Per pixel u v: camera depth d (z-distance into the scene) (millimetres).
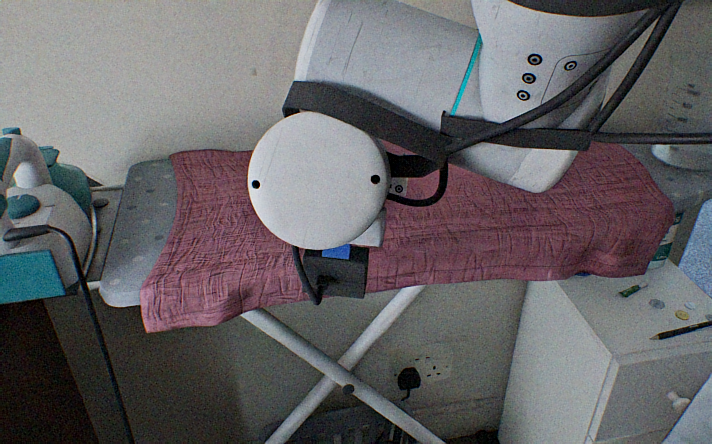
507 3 329
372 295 1211
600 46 337
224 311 680
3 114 860
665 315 1042
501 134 401
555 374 1164
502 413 1470
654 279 1124
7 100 851
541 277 763
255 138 962
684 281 1120
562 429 1164
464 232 744
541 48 337
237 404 1301
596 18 317
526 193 839
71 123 887
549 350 1176
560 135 392
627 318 1034
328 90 400
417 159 492
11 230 613
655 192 844
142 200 817
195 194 829
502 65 362
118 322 1107
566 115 390
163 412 1264
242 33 867
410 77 403
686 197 840
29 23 804
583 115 395
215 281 669
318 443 1350
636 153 947
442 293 1251
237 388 1273
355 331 1258
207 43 865
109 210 829
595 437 1050
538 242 741
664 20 323
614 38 336
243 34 868
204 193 831
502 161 421
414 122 408
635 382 982
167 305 666
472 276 748
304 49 407
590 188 852
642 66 343
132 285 668
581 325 1043
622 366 950
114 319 1102
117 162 935
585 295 1083
